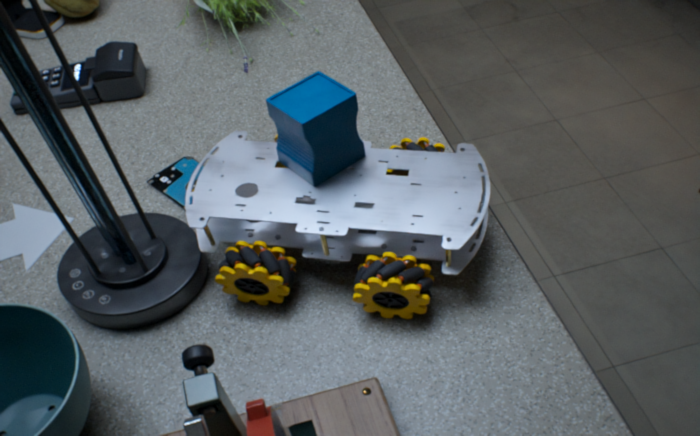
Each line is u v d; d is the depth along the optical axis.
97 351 0.773
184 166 0.955
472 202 0.738
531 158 2.208
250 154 0.819
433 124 0.979
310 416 0.676
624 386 1.665
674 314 1.786
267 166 0.803
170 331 0.782
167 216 0.857
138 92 1.070
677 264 1.889
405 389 0.710
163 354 0.763
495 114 2.364
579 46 2.579
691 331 1.749
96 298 0.778
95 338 0.784
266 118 1.019
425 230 0.718
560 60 2.533
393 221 0.730
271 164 0.804
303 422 0.607
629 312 1.801
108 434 0.705
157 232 0.840
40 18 0.579
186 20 1.218
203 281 0.821
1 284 0.849
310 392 0.717
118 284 0.779
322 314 0.780
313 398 0.688
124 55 1.060
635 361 1.707
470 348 0.736
